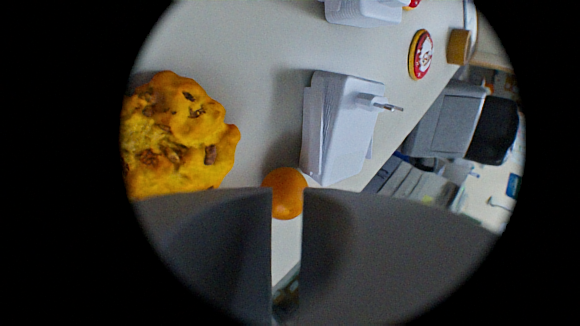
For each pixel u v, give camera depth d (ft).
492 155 2.830
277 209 0.485
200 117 0.313
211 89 0.400
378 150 1.123
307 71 0.566
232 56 0.406
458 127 2.368
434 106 2.288
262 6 0.407
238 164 0.513
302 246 0.198
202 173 0.338
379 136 1.066
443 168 6.051
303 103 0.589
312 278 0.172
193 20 0.324
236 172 0.517
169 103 0.282
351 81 0.489
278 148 0.592
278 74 0.503
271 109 0.526
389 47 0.829
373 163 1.138
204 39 0.353
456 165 5.953
